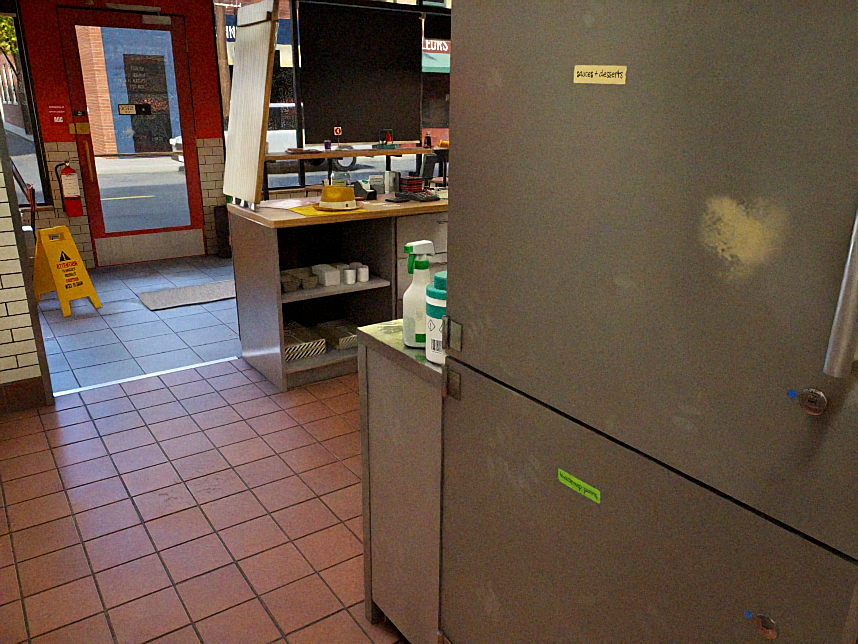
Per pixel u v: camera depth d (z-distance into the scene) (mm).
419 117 7654
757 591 905
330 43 6813
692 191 879
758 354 844
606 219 1004
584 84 993
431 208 3734
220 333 4426
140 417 3264
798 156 762
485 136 1194
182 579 2164
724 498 922
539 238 1127
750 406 865
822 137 738
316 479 2739
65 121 5613
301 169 7011
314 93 6854
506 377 1265
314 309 4191
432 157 4206
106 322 4625
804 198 765
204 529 2415
